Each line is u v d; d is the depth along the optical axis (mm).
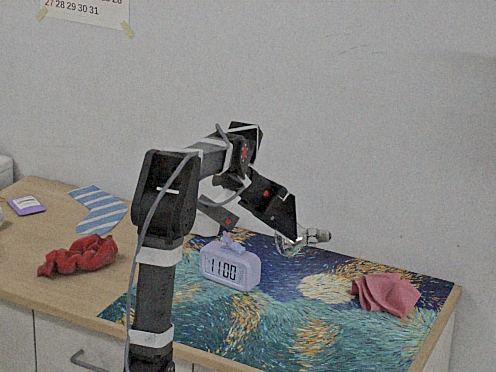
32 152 2430
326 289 1908
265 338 1726
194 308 1820
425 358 1688
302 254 2052
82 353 1833
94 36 2216
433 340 1742
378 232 2016
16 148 2454
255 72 2037
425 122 1885
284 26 1969
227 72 2072
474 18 1773
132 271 1369
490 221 1885
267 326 1766
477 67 1799
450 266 1959
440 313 1834
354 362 1661
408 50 1855
